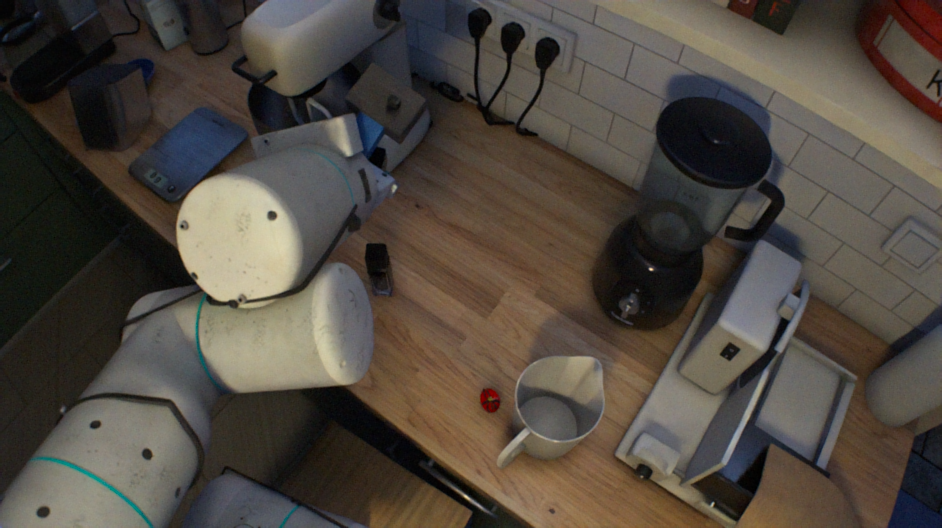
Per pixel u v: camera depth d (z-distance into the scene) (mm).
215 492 541
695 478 697
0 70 1258
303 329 408
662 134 637
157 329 419
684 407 827
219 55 1256
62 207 1674
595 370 745
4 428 1646
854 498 768
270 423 1723
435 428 824
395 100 505
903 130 391
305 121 1048
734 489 671
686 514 764
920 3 362
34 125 1440
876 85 419
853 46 447
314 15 775
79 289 1942
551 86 1007
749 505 650
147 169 1045
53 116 1155
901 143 383
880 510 756
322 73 845
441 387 857
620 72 890
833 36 452
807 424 813
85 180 1577
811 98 411
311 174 419
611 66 892
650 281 812
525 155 1104
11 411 1679
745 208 926
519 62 1010
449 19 1034
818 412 823
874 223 772
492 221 1019
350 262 966
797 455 758
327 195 424
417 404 842
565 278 962
